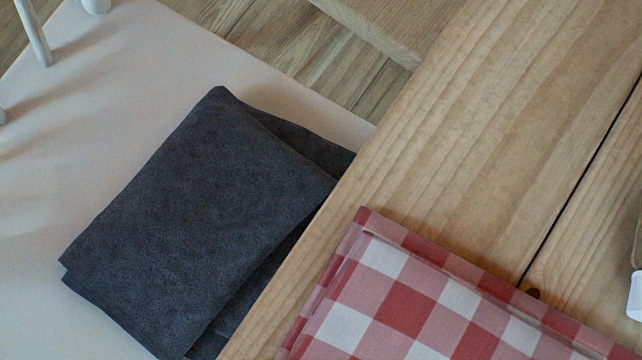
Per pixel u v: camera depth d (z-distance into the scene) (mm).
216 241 1045
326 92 1647
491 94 823
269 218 1054
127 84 1123
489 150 808
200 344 1036
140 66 1130
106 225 1046
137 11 1150
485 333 743
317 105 1134
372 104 1647
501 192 798
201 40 1146
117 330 1042
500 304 765
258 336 749
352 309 741
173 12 1154
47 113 1105
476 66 829
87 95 1115
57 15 1140
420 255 771
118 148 1100
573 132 819
